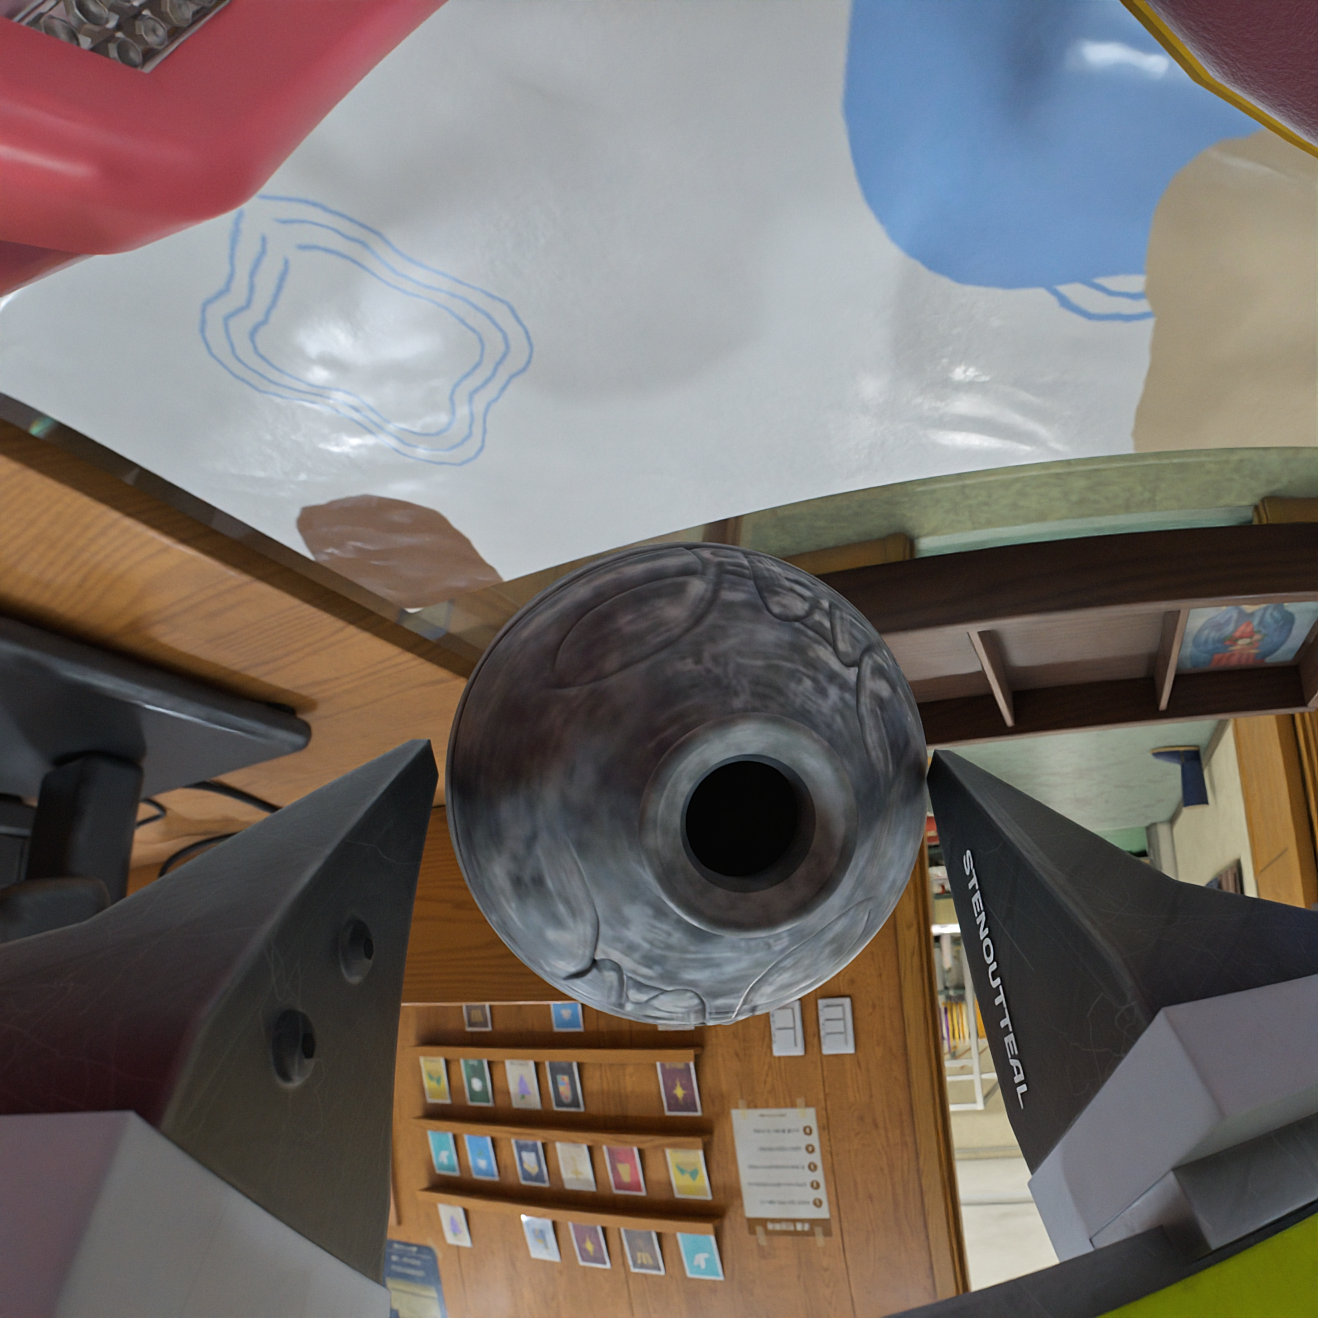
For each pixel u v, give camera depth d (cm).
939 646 28.5
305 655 19.2
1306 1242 5.6
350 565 15.5
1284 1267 5.3
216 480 10.6
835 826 7.7
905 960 140.9
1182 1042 5.5
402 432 11.8
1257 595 21.9
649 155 8.0
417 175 6.8
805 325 12.5
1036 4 6.8
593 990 7.9
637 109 7.1
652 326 11.5
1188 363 15.0
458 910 39.0
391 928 5.6
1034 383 15.3
